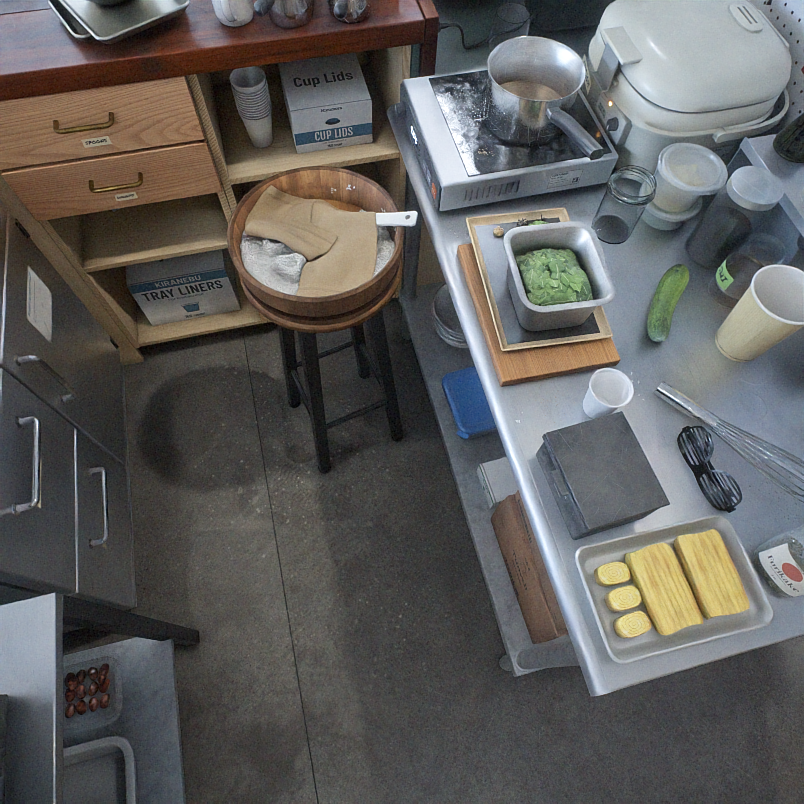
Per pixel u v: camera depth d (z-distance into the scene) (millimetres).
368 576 1734
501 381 977
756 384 1006
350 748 1542
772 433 967
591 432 868
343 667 1626
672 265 1115
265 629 1663
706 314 1068
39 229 1432
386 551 1767
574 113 1173
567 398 986
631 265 1113
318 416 1557
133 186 1323
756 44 1054
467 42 1393
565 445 858
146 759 1333
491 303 1031
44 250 1493
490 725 1573
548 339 1005
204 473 1859
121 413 1715
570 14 1375
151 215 1668
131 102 1188
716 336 1039
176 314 1941
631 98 1081
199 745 1536
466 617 1691
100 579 1343
